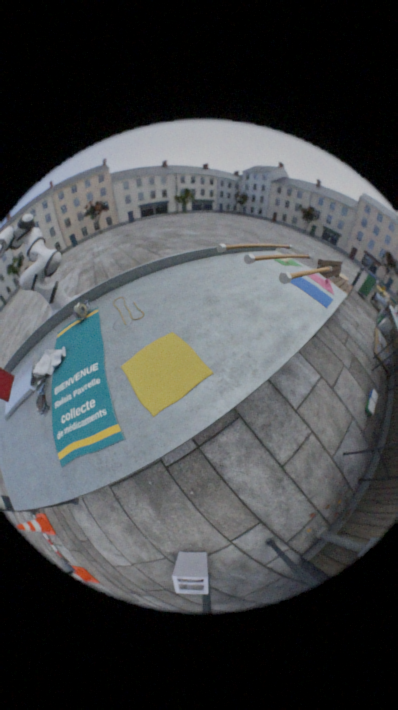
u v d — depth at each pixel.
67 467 0.205
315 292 0.583
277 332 0.414
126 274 0.552
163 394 0.316
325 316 0.480
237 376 0.339
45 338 0.428
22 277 0.215
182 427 0.281
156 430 0.276
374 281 1.851
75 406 0.289
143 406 0.301
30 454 0.186
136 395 0.313
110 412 0.289
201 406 0.304
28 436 0.214
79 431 0.258
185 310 0.458
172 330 0.412
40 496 0.121
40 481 0.152
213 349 0.378
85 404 0.294
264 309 0.469
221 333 0.406
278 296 0.522
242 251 0.815
